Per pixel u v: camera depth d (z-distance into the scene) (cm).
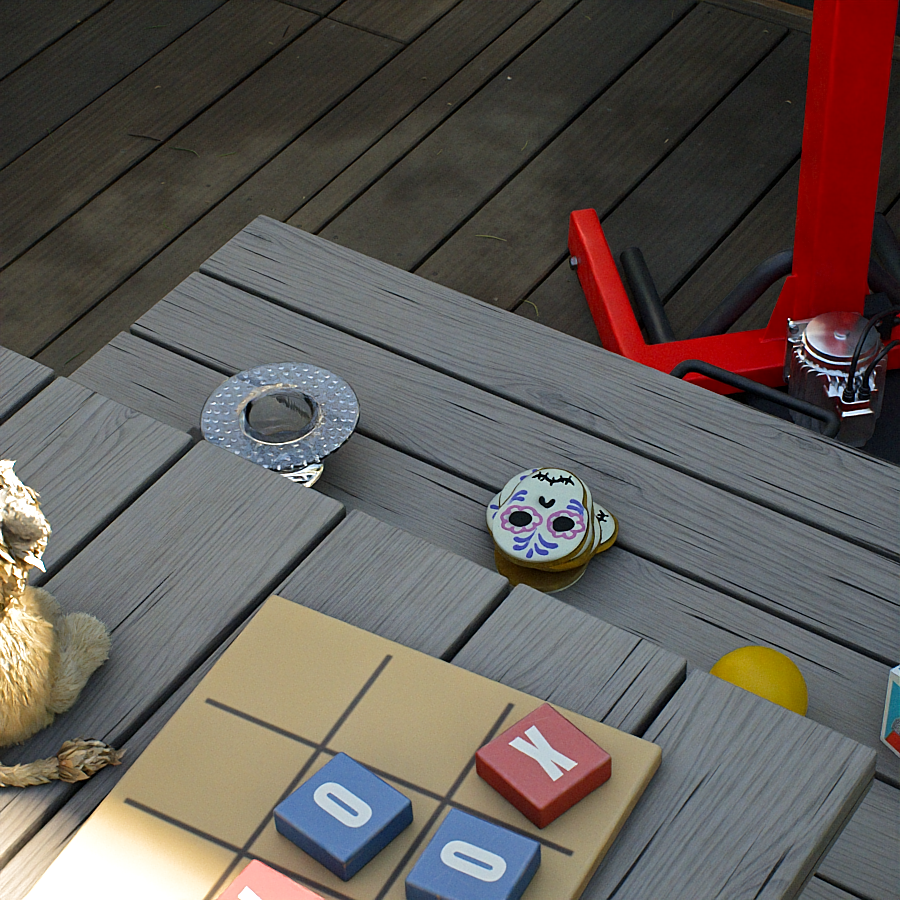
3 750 115.1
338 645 117.6
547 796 107.3
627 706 115.4
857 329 224.6
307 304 187.1
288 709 114.5
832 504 166.6
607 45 296.1
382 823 106.6
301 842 107.2
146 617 121.7
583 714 115.2
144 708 116.9
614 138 280.2
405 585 122.6
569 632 119.4
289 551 124.9
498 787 109.4
